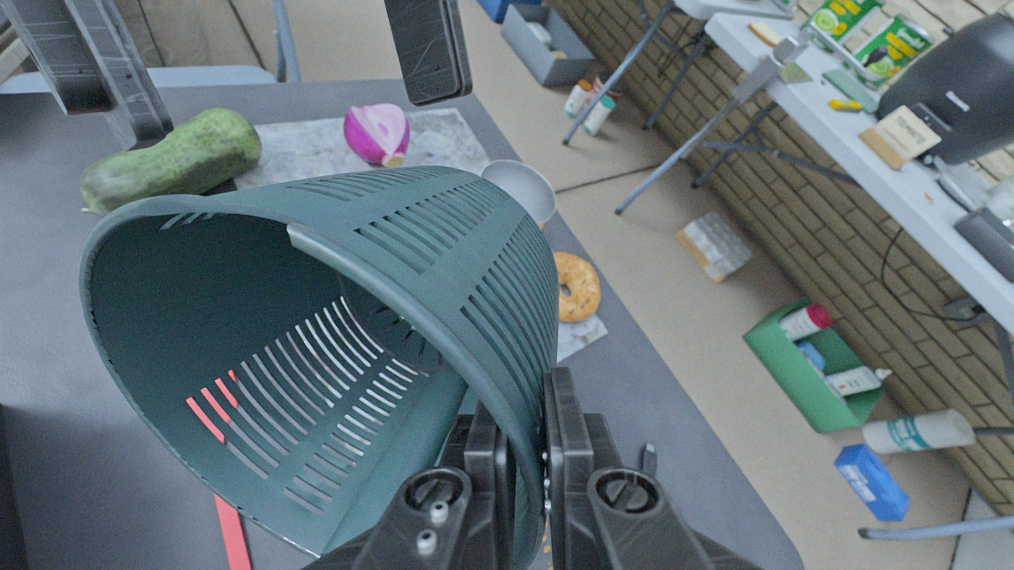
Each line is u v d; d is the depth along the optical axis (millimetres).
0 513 215
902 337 1693
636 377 434
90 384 268
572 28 2493
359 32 1705
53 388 260
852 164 1004
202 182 338
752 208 2006
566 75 2032
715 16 1148
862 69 931
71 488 240
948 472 1650
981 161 1371
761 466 1319
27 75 636
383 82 527
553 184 1662
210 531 253
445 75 136
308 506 277
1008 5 1230
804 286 1931
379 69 1630
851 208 1693
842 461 1421
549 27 2207
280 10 705
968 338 1534
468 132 534
